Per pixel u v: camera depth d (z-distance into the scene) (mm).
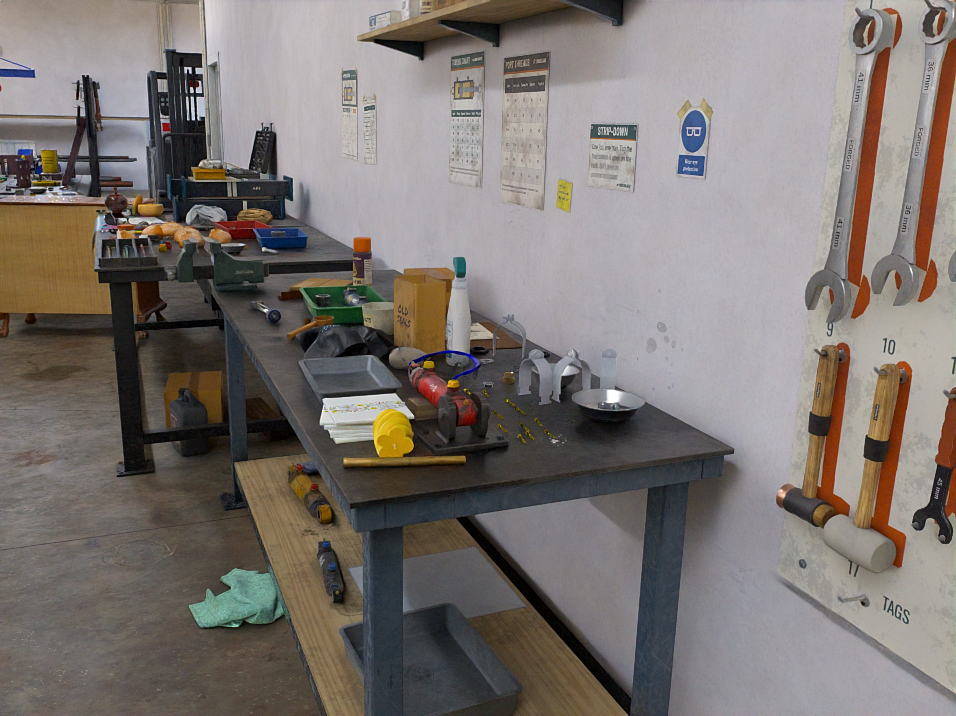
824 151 1472
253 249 4104
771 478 1656
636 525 2118
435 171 3238
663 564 1753
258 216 5006
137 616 2695
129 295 3609
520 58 2506
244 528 3295
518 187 2583
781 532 1642
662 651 1809
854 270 1388
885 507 1365
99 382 5065
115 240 4087
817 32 1467
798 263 1549
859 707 1492
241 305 2856
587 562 2364
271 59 6175
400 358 2147
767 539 1680
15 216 5829
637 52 1963
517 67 2529
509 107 2599
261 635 2612
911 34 1256
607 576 2268
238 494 3491
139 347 5858
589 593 2367
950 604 1267
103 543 3152
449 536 2866
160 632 2614
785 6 1530
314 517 2962
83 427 4325
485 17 2472
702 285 1809
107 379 5126
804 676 1612
